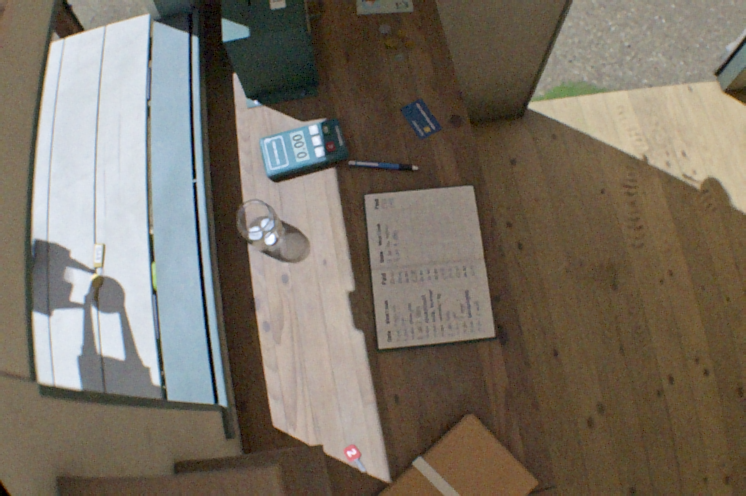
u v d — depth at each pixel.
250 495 0.362
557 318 1.958
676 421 1.836
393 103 1.203
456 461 0.953
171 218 1.004
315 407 0.998
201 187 1.025
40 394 0.377
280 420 0.988
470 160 1.164
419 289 1.062
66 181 1.022
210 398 0.902
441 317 1.047
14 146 0.403
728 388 1.873
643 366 1.904
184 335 0.935
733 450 1.791
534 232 2.061
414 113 1.195
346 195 1.133
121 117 1.070
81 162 1.036
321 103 1.200
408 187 1.141
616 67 2.318
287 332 1.042
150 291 0.957
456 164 1.160
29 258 0.406
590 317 1.961
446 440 0.965
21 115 0.418
